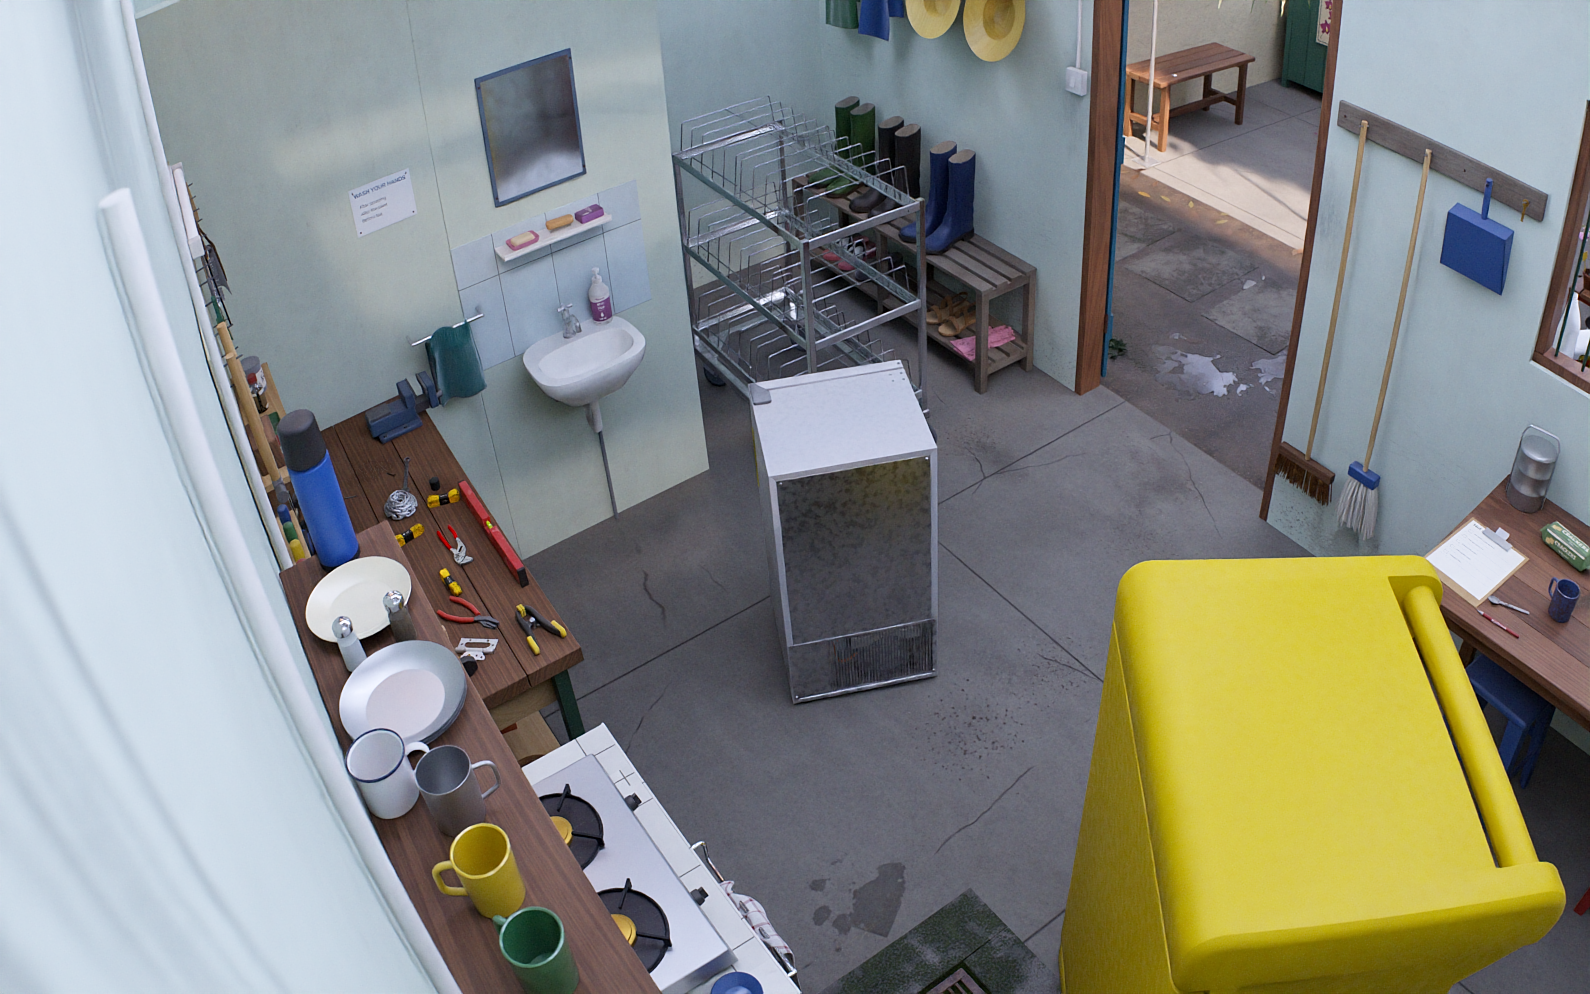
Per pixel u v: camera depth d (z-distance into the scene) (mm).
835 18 5215
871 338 5415
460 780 1436
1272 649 2033
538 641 2701
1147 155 6933
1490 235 3018
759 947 2099
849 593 3509
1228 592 2149
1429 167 3203
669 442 4500
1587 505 3118
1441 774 1792
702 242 4828
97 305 417
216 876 249
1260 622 2086
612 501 4412
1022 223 4915
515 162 3554
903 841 3314
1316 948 1602
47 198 332
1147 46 7216
